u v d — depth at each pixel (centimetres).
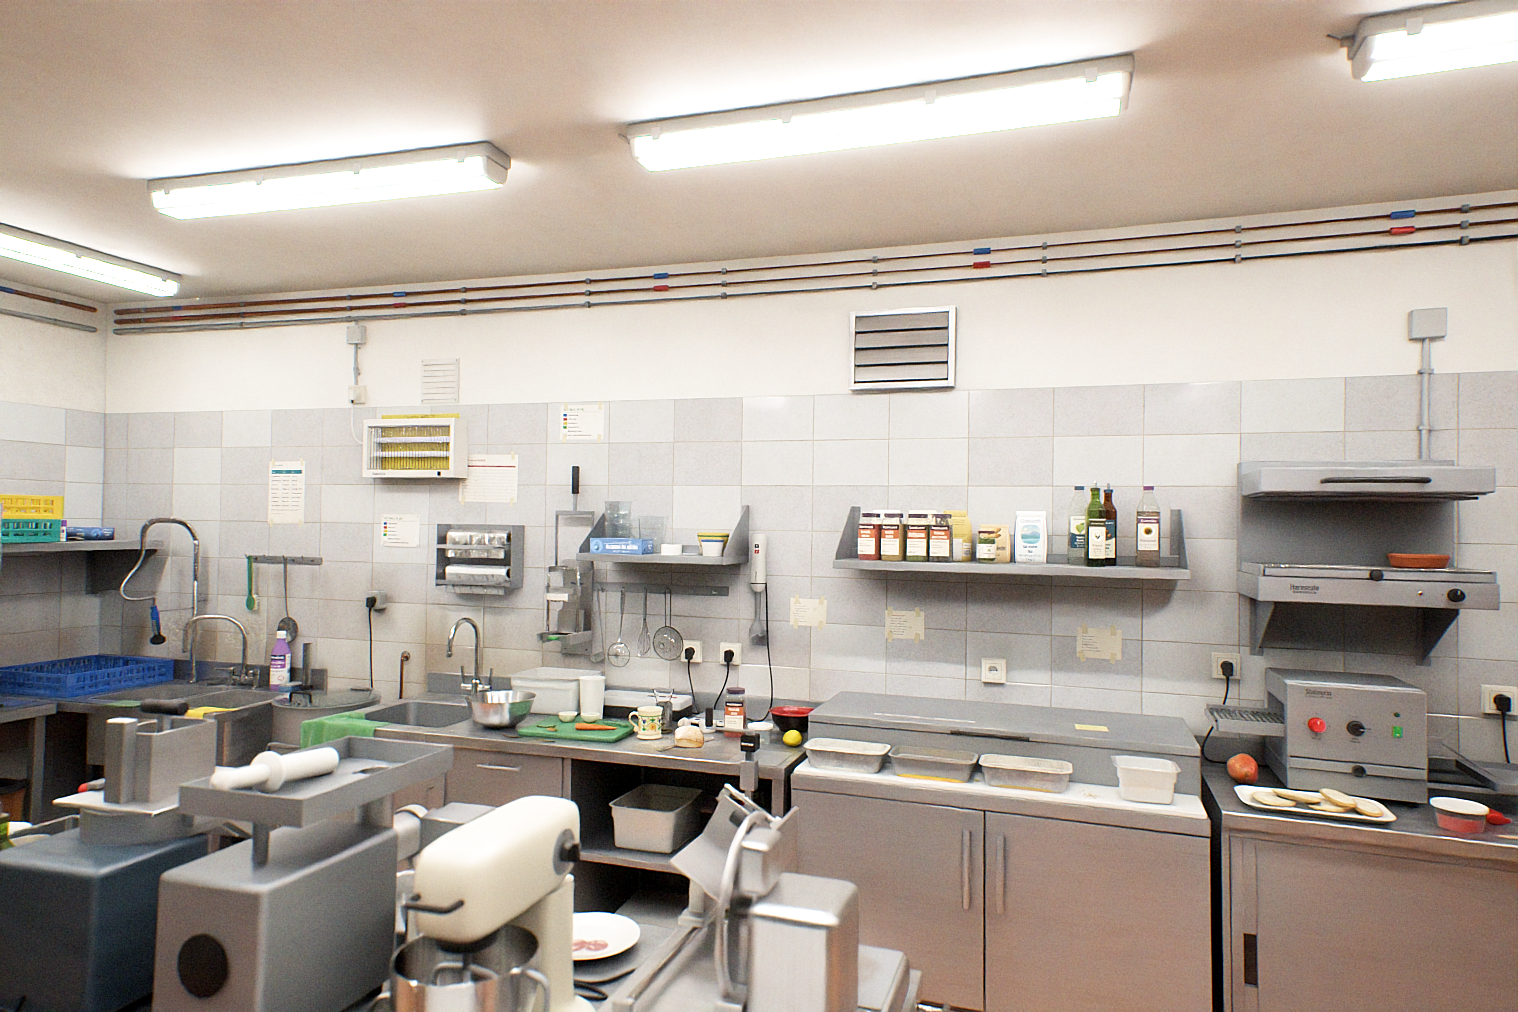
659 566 392.5
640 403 396.8
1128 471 335.5
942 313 353.0
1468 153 273.9
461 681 419.3
